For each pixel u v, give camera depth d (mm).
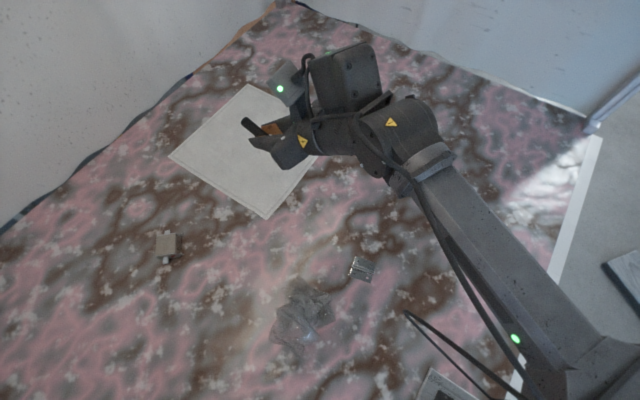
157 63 845
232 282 657
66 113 702
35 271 670
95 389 568
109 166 794
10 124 629
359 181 769
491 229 216
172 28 823
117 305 636
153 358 591
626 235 1539
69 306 636
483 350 594
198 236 705
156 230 712
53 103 671
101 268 672
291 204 741
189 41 886
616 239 1530
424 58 974
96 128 775
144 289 651
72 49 660
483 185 762
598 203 1621
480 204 225
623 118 1885
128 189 762
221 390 567
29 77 612
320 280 657
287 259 679
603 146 1790
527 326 193
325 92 292
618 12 666
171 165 794
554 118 859
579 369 180
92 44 684
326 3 1040
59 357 593
